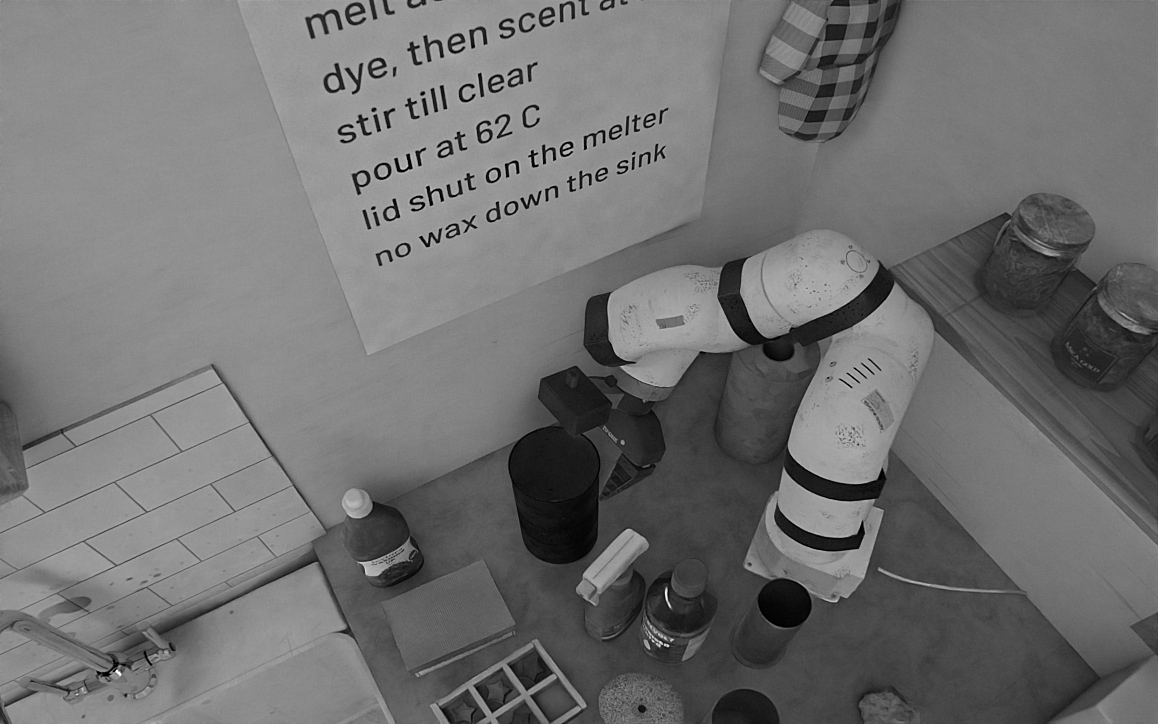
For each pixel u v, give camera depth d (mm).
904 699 878
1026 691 914
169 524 860
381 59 580
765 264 669
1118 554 817
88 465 727
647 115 772
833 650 953
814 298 636
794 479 673
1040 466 872
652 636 867
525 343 971
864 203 944
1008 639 953
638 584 903
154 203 574
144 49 486
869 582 1005
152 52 490
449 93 636
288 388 811
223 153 575
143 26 474
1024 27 647
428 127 651
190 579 964
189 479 822
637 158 813
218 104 543
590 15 645
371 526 875
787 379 942
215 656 988
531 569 1022
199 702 955
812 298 637
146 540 859
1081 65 618
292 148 598
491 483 1097
